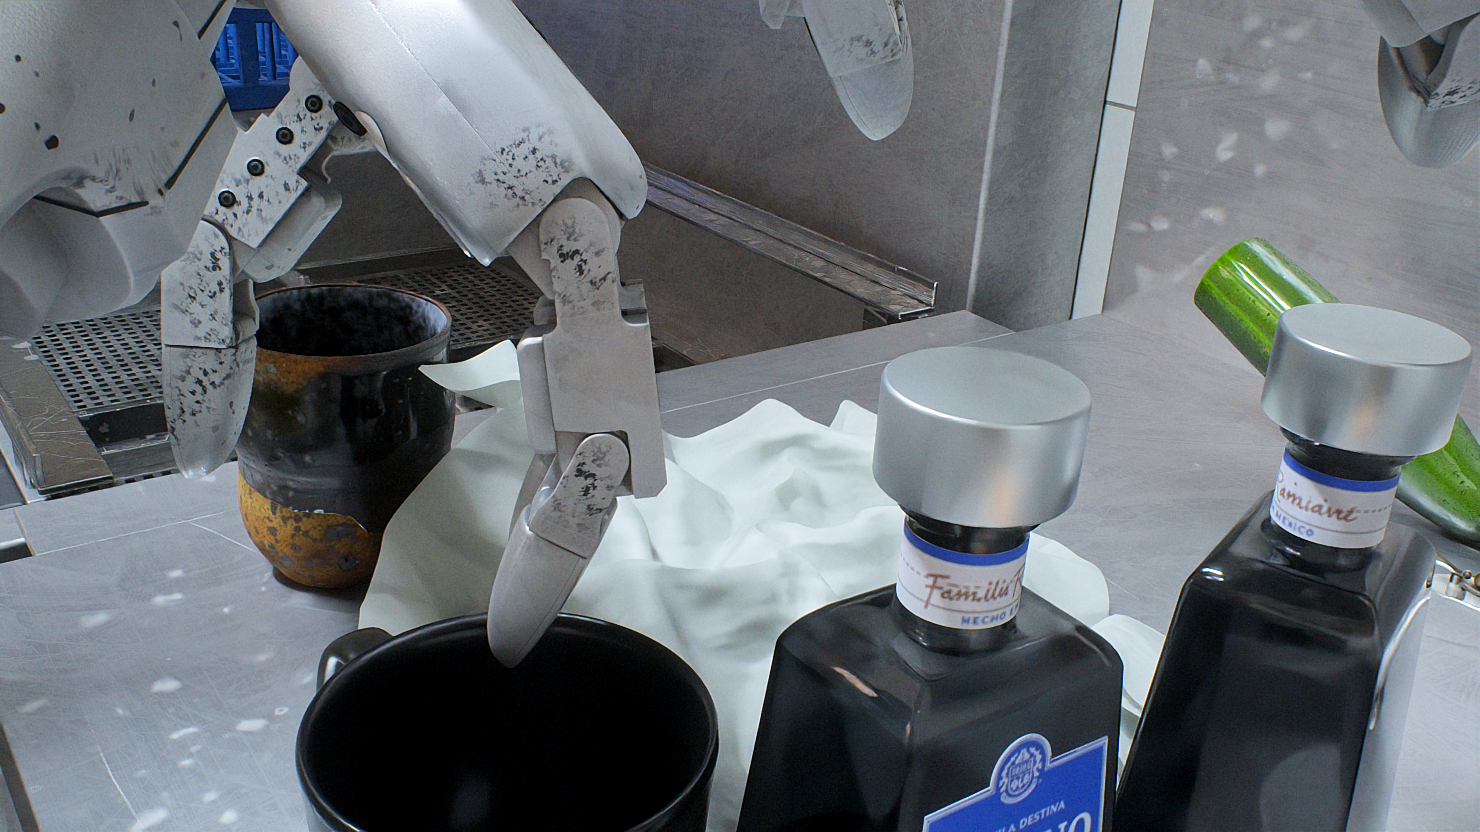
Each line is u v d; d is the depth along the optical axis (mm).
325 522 495
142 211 137
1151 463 665
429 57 262
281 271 306
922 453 253
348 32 266
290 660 477
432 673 313
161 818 401
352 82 267
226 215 291
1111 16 851
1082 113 868
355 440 483
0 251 132
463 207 265
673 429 671
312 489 489
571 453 282
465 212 266
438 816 326
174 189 140
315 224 299
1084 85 859
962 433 248
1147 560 576
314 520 495
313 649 484
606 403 277
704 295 1100
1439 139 249
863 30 246
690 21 1060
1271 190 753
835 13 241
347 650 320
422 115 263
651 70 1118
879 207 923
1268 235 760
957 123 849
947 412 250
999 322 893
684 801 262
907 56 260
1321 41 713
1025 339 817
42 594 507
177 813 403
